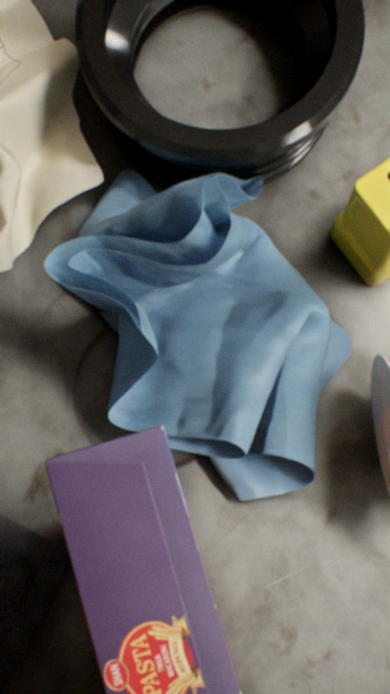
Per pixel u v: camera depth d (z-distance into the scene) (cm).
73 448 47.6
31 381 48.2
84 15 45.8
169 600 33.3
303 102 44.8
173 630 33.1
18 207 49.7
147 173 50.4
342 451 47.4
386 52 51.6
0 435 47.7
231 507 46.9
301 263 49.3
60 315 48.9
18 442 47.6
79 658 45.6
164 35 51.9
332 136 50.7
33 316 48.9
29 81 48.4
